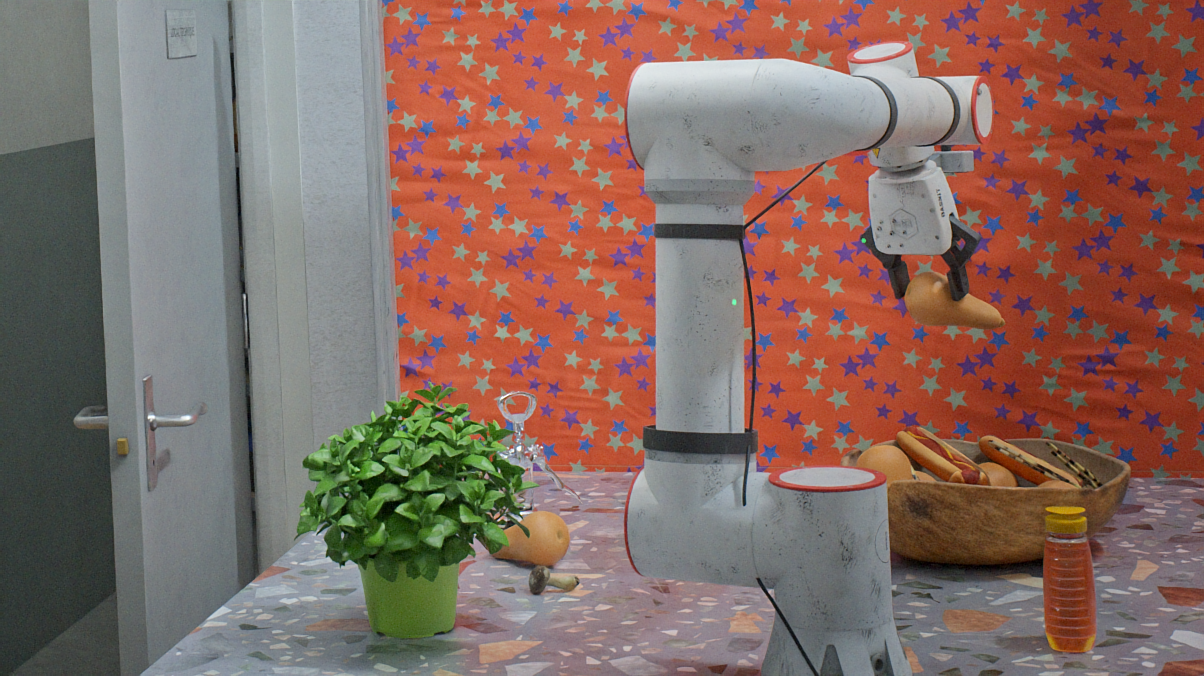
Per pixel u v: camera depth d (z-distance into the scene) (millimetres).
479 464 2572
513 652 2504
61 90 6108
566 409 3461
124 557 3029
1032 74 3260
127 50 3067
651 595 2716
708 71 2394
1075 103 3244
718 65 2399
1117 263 3232
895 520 2748
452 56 3501
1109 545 2850
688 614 2624
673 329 2386
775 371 3371
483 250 3493
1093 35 3235
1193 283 3203
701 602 2673
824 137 2335
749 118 2344
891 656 2272
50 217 5985
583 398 3453
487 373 3495
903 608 2605
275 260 3826
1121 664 2353
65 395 6033
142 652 3027
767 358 3374
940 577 2735
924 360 3310
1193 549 2810
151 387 3094
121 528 3029
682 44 3401
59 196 6057
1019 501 2686
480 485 2547
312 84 3810
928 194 2804
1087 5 3237
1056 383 3258
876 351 3329
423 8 3513
